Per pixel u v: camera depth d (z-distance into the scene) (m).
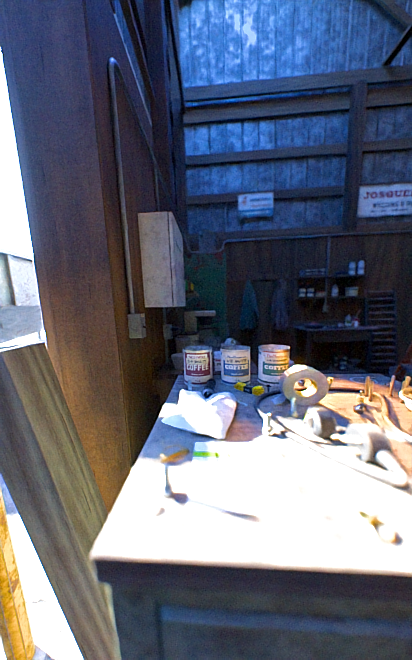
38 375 0.618
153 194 1.290
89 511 0.681
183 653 0.273
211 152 3.358
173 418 0.530
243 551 0.249
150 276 1.037
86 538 0.645
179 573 0.245
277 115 3.190
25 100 0.641
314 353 3.583
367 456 0.361
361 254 3.284
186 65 3.183
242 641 0.263
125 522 0.288
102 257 0.703
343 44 3.021
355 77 2.972
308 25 3.011
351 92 3.053
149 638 0.278
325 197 3.355
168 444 0.449
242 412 0.575
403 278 3.302
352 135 3.056
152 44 1.813
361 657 0.256
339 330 3.044
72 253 0.707
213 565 0.240
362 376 0.825
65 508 0.602
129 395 0.840
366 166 3.252
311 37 3.047
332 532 0.267
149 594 0.266
